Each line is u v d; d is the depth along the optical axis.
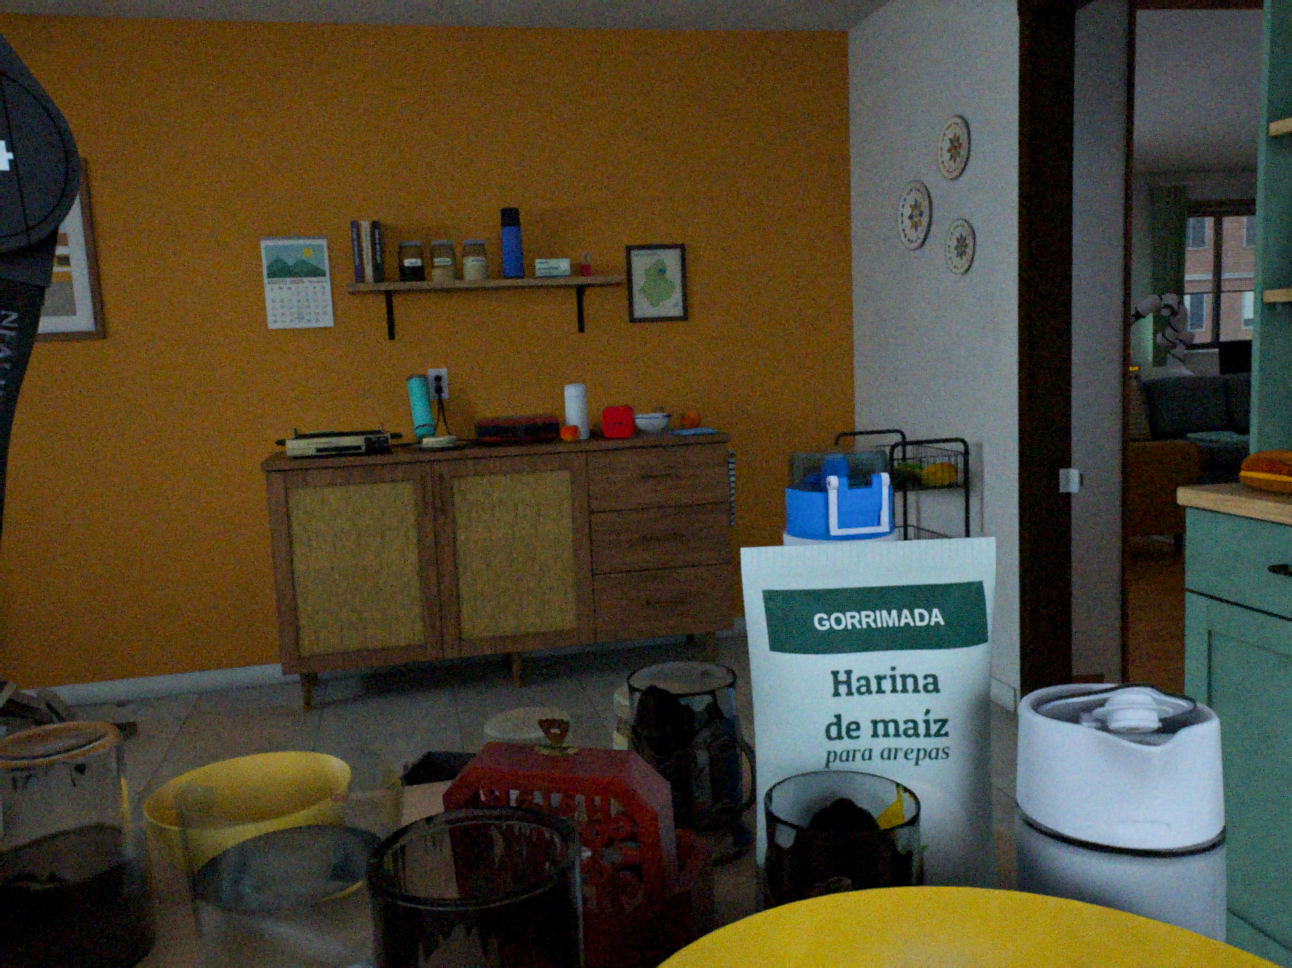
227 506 4.117
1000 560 3.559
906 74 3.966
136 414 4.019
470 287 4.007
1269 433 2.065
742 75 4.352
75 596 4.041
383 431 3.892
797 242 4.471
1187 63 5.314
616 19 4.115
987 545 0.562
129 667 4.106
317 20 3.983
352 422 4.179
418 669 4.319
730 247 4.415
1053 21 3.202
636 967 0.539
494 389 4.277
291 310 4.081
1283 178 2.014
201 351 4.042
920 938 0.409
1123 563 3.613
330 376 4.145
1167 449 5.620
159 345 4.011
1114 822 0.425
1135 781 0.418
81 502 4.012
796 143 4.427
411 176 4.131
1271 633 1.886
